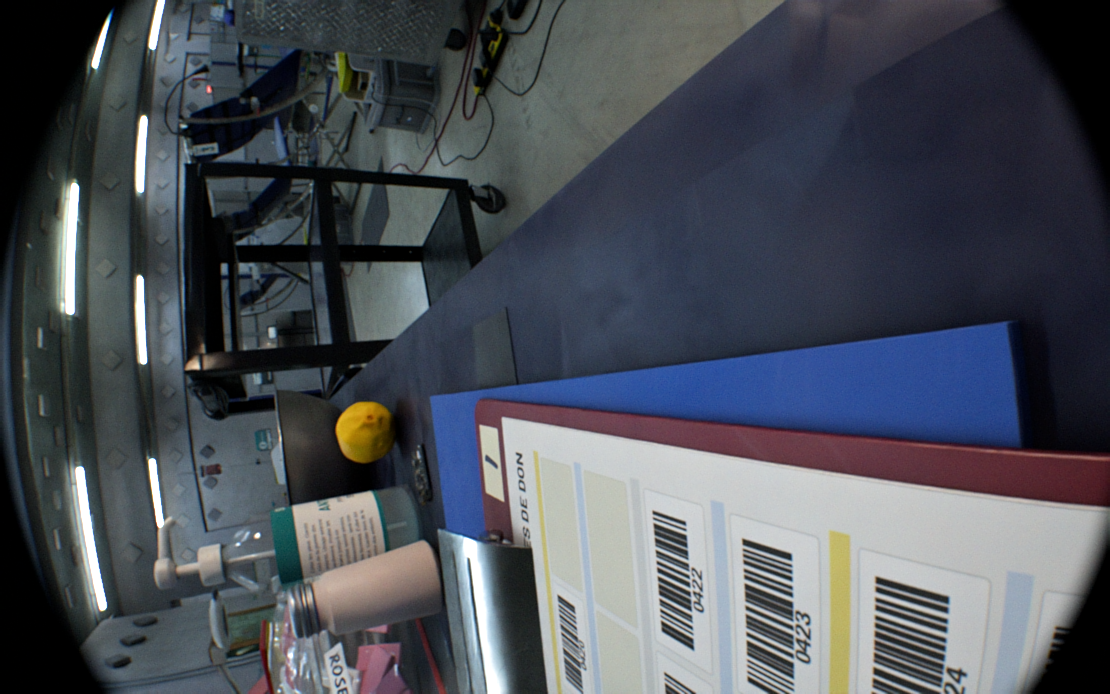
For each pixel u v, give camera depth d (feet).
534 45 5.274
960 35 0.231
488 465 0.781
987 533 0.218
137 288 38.082
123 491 26.372
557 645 0.628
